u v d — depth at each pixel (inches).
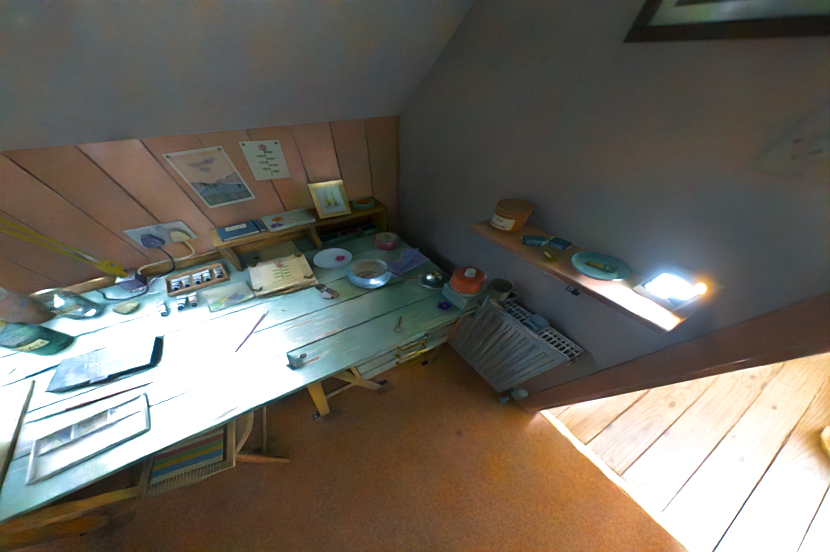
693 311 17.16
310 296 31.31
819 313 13.53
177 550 33.72
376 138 34.73
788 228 13.27
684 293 16.18
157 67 17.60
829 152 10.77
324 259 36.73
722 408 47.28
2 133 19.19
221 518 36.06
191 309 29.71
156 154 25.43
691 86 13.46
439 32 21.80
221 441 28.20
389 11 18.50
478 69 22.20
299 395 49.16
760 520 35.86
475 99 23.88
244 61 19.10
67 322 28.27
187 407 21.40
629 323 22.88
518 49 18.99
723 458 41.40
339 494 38.03
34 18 13.10
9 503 16.80
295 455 41.76
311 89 24.14
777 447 42.56
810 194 12.24
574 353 26.89
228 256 32.19
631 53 14.57
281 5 15.95
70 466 18.19
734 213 14.51
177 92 20.10
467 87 23.92
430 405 47.73
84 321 28.37
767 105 11.97
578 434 44.06
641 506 36.91
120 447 19.21
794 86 11.21
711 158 14.16
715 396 48.95
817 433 44.13
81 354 24.27
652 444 42.94
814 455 41.70
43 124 19.45
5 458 18.43
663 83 14.18
